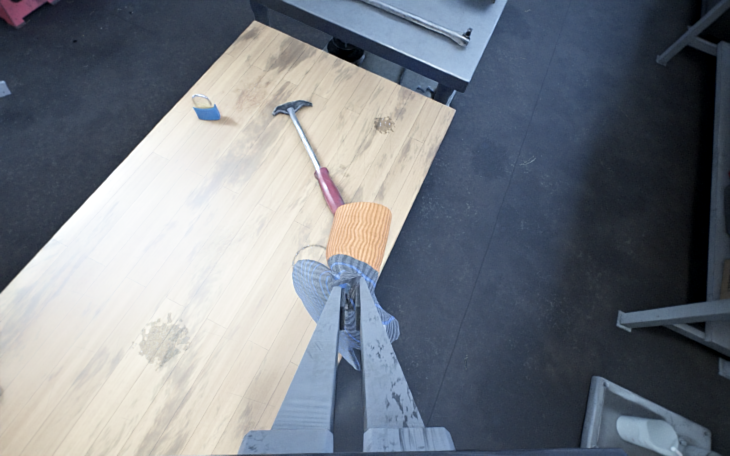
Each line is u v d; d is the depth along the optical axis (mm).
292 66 774
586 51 2206
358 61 1468
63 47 1763
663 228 1756
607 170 1858
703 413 1429
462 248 1589
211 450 490
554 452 55
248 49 778
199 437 494
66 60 1735
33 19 1808
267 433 72
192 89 720
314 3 859
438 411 1320
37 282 547
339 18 848
